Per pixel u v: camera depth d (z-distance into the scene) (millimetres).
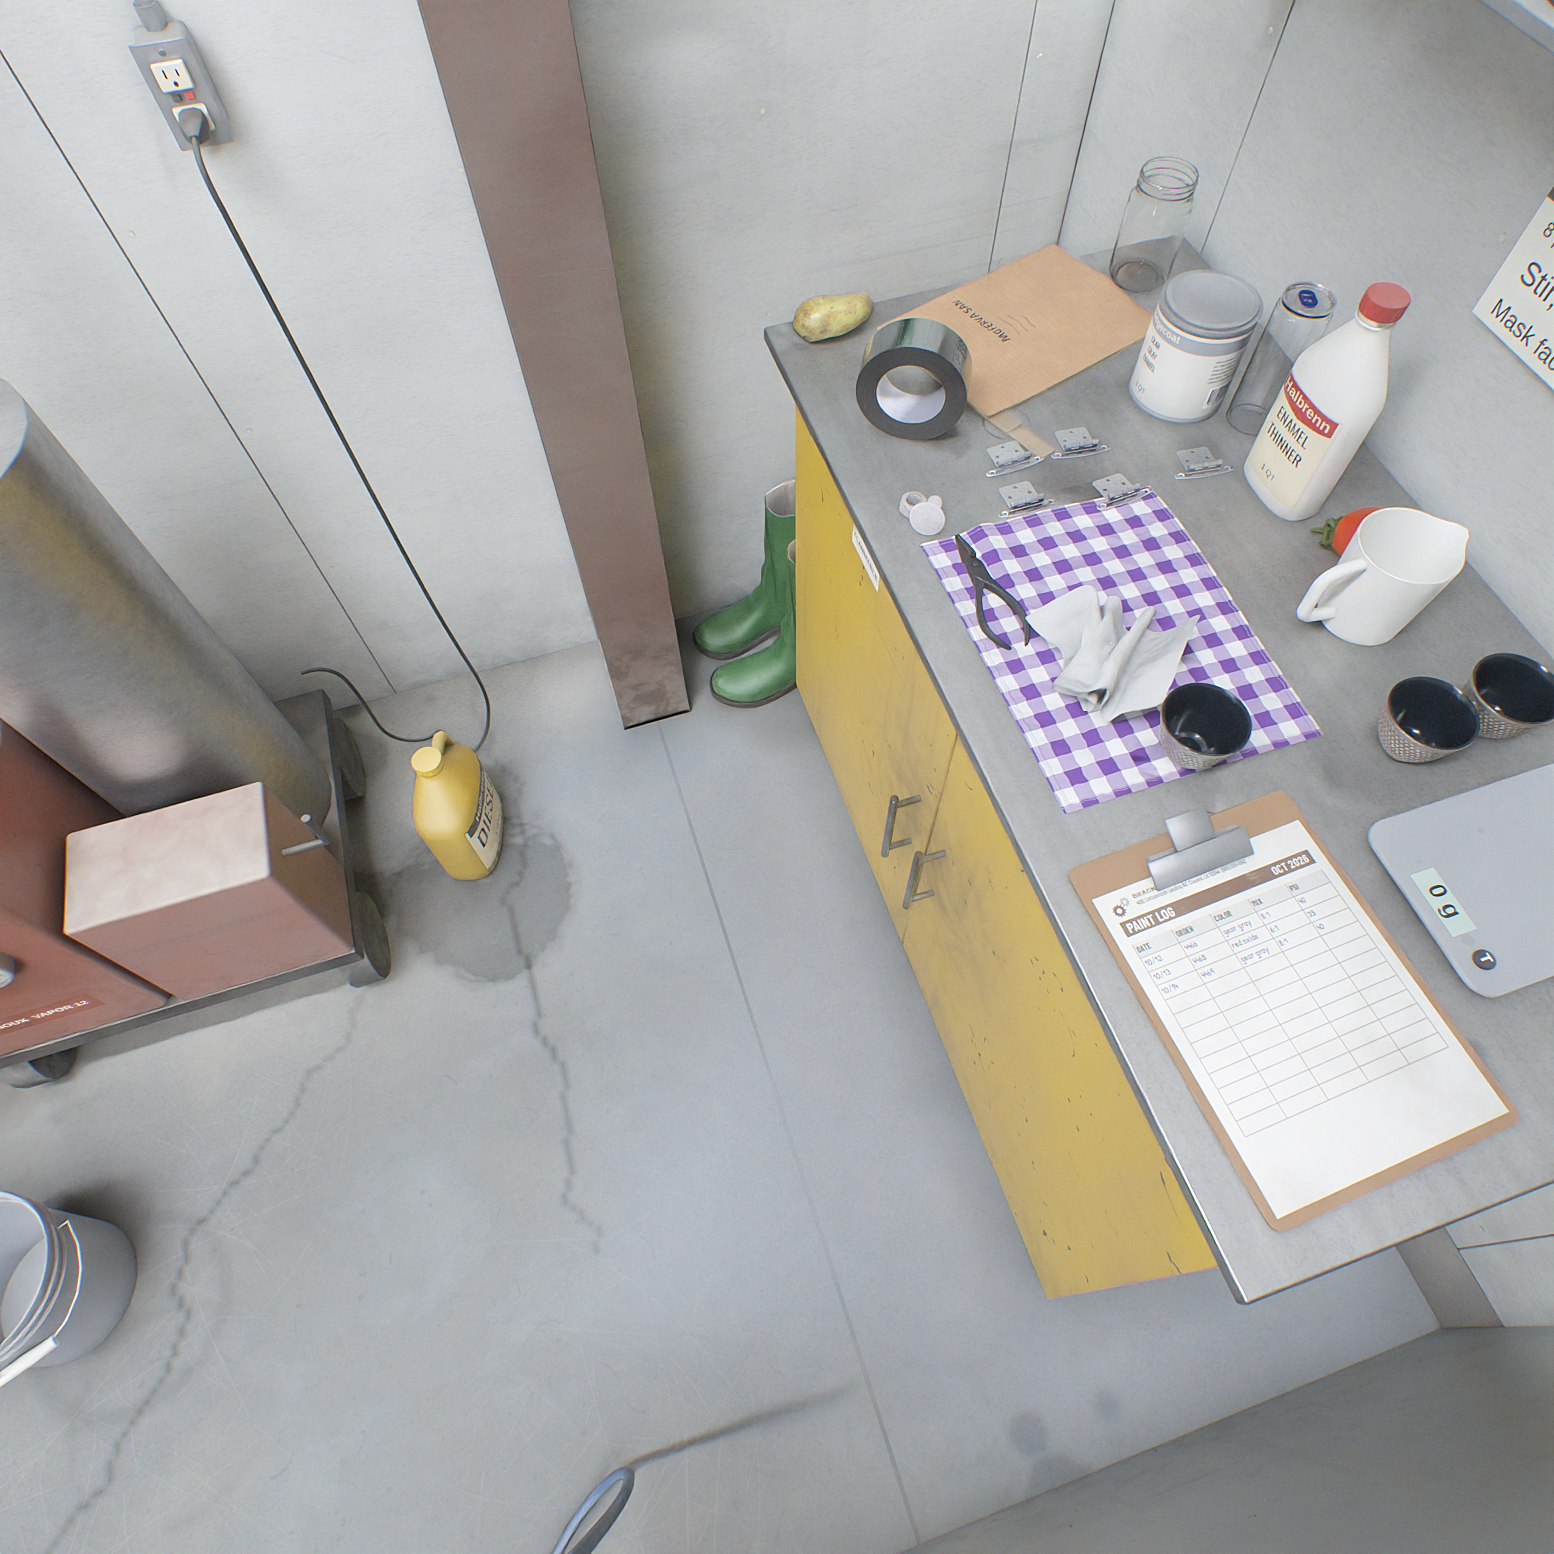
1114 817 930
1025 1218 1414
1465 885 873
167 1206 1619
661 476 1833
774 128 1377
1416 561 1000
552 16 981
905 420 1155
